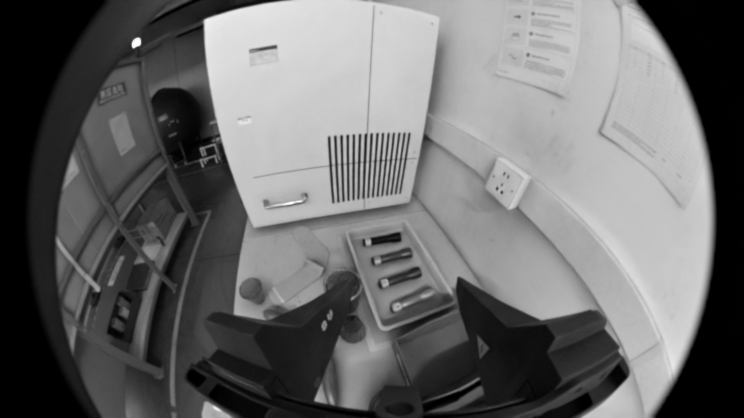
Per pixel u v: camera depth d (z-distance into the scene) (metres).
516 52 0.273
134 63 0.464
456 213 0.657
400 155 0.634
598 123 0.170
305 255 0.609
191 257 1.418
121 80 0.409
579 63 0.153
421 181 0.849
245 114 0.405
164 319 0.930
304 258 0.600
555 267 0.316
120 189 0.640
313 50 0.356
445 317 0.365
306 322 0.073
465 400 0.304
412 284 0.548
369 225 0.727
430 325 0.373
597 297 0.194
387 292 0.527
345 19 0.319
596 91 0.148
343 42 0.361
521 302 0.413
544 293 0.343
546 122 0.281
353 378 0.357
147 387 0.474
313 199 0.650
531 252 0.382
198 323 1.005
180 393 0.584
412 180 0.723
